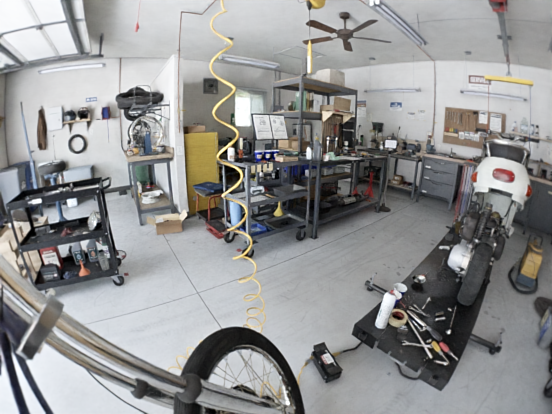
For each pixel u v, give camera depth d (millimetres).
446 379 704
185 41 3479
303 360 1132
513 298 1256
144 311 1429
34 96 2889
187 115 4922
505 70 2433
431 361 829
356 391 908
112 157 4193
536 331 835
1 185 2243
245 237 2143
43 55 1953
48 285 1257
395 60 4065
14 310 292
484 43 2110
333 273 1959
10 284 210
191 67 4667
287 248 2400
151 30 2803
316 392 929
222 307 1550
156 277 1829
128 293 1586
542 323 831
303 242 2526
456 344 882
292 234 2718
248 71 5484
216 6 2349
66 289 1476
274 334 1326
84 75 3420
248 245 2112
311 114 2927
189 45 3704
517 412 421
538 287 1245
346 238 2604
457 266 1214
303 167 3495
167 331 1287
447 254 1784
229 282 1841
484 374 759
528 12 945
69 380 756
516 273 1555
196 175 3112
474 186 1220
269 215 2671
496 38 1809
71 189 1452
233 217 2343
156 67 4235
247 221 2051
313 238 2604
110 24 2284
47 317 242
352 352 1159
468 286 1026
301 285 1810
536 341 760
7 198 2355
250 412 474
